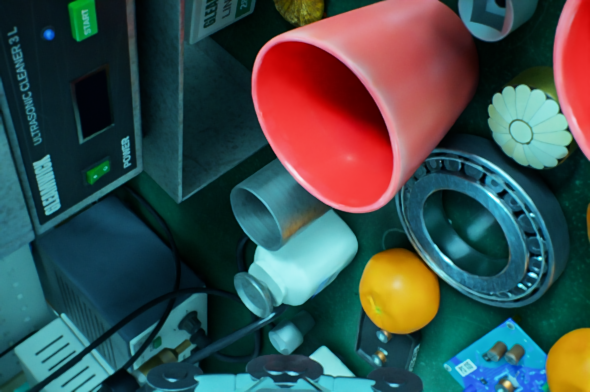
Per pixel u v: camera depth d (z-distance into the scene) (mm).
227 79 599
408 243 546
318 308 713
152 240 910
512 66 390
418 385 199
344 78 444
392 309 513
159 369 203
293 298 578
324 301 696
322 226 584
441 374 610
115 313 842
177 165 486
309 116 434
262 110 418
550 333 482
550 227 409
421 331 597
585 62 262
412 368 637
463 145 428
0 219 422
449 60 377
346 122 443
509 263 437
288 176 510
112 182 483
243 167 673
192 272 888
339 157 432
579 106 265
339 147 435
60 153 420
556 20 356
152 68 438
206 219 799
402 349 627
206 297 896
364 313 639
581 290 440
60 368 682
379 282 517
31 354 1007
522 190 406
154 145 497
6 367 1209
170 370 202
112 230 914
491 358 507
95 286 861
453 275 484
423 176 454
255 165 654
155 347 865
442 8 395
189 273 886
